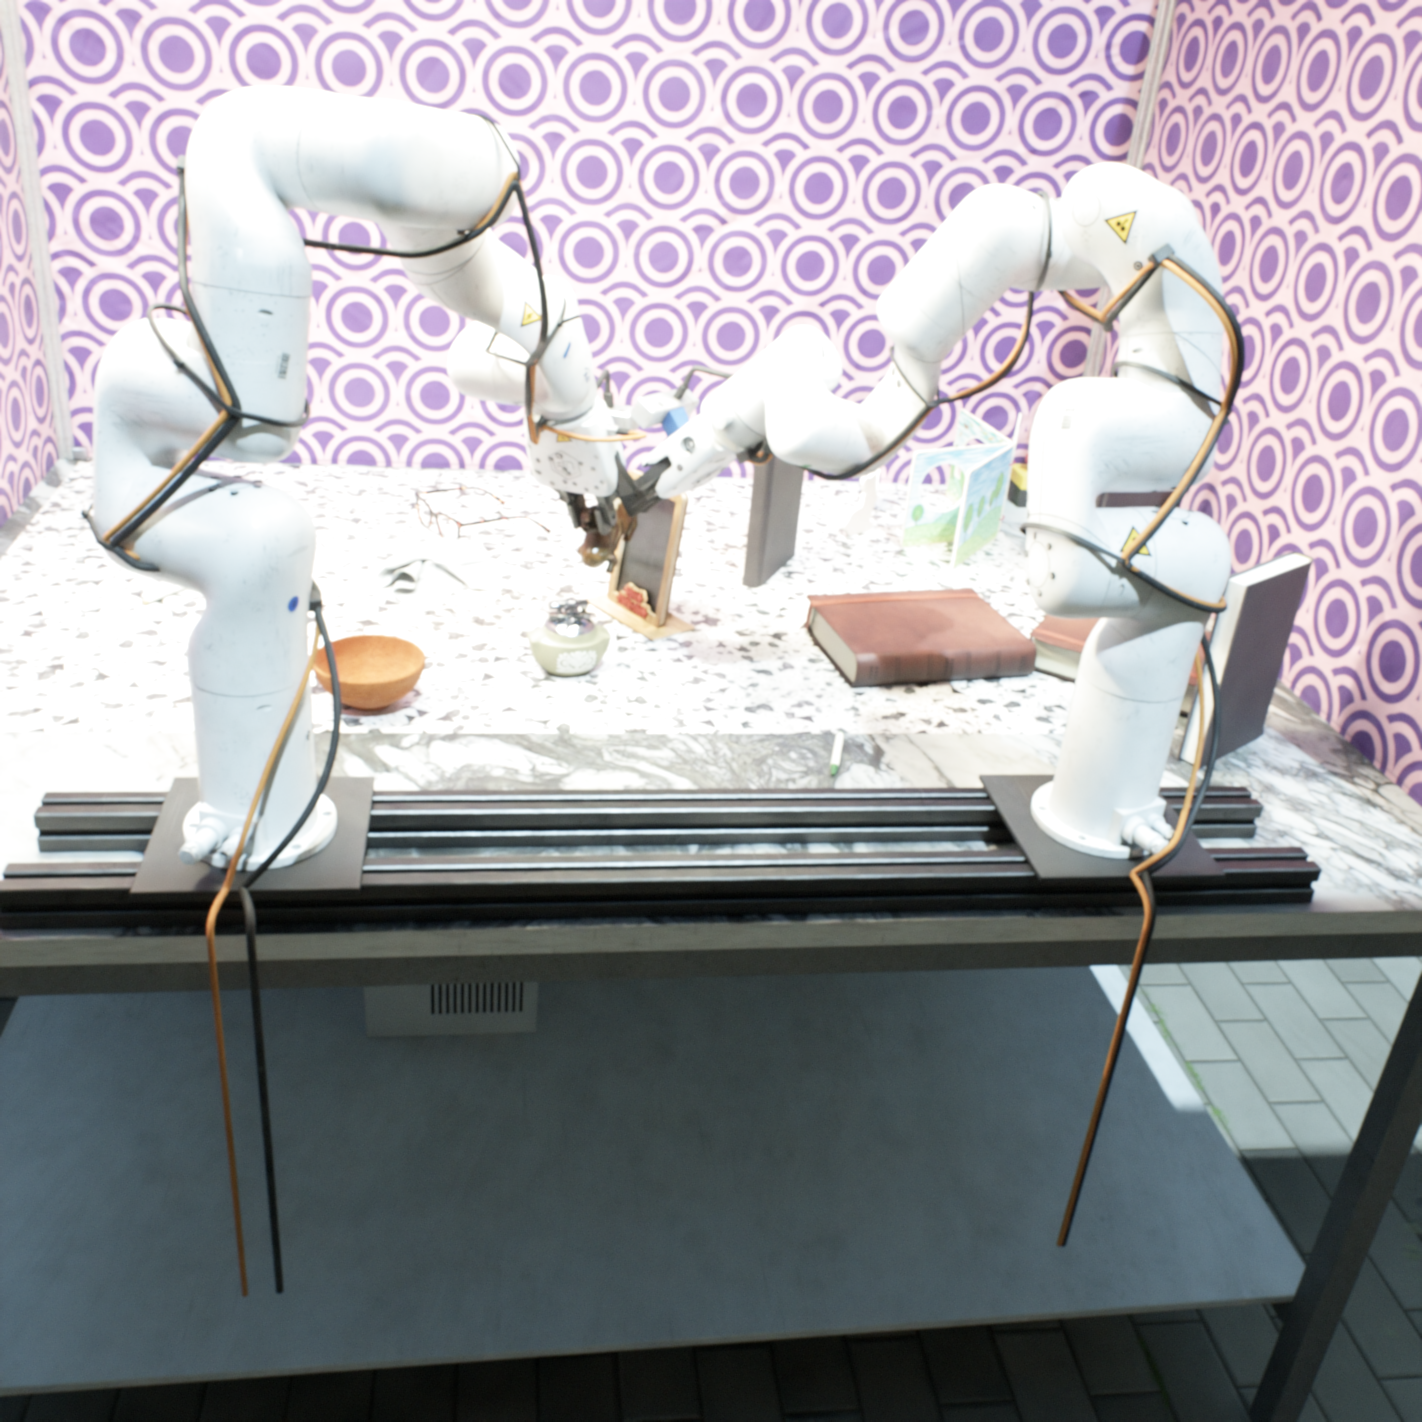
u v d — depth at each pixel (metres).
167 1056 1.842
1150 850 1.248
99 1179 1.652
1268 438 1.801
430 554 1.866
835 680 1.659
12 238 1.897
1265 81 1.815
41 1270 1.534
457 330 2.132
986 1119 1.866
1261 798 1.491
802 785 1.434
